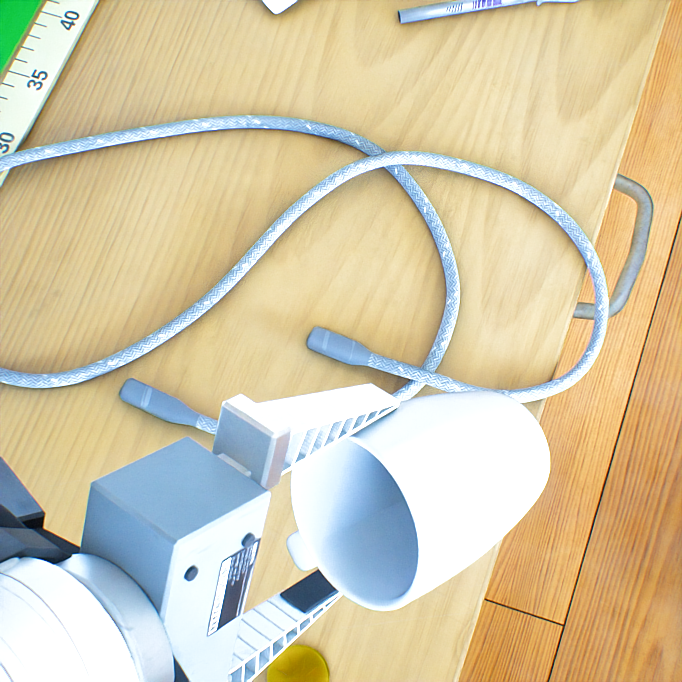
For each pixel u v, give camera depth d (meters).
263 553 0.801
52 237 0.889
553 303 0.868
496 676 1.573
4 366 0.851
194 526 0.527
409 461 0.618
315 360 0.852
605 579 1.620
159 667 0.529
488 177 0.899
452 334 0.859
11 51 0.316
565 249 0.884
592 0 0.967
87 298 0.870
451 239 0.887
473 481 0.632
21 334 0.860
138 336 0.859
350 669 0.772
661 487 1.667
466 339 0.857
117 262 0.881
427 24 0.958
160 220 0.894
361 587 0.661
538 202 0.891
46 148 0.905
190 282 0.875
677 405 1.712
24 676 0.478
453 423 0.645
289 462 0.586
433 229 0.883
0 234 0.890
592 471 1.676
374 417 0.630
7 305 0.868
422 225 0.891
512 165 0.910
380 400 0.636
